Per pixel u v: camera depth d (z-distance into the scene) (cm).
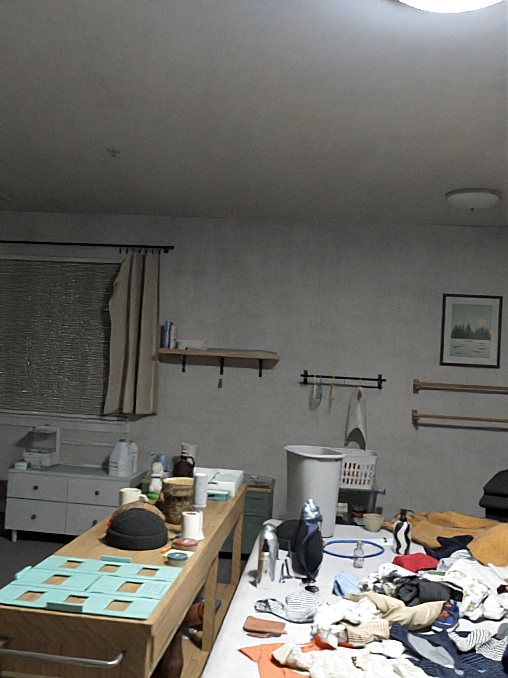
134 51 242.3
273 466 502.6
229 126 314.6
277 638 191.3
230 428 507.4
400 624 196.0
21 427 525.7
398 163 355.4
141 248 521.2
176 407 512.7
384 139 319.9
